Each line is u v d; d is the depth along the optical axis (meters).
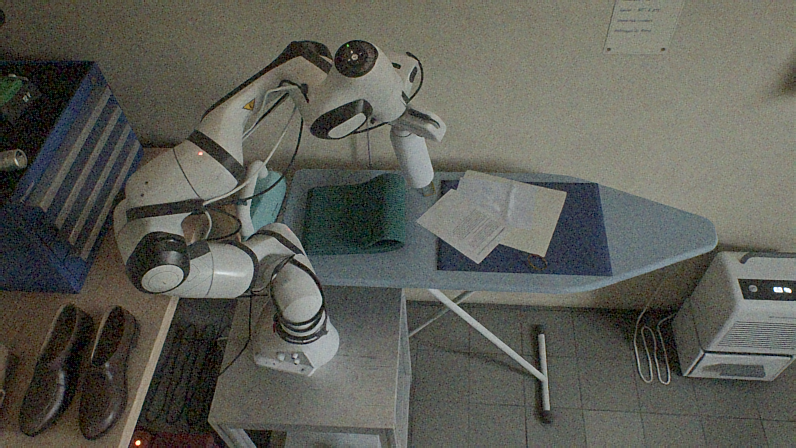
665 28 1.409
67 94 1.500
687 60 1.474
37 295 1.528
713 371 2.136
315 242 1.555
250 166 1.584
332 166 1.879
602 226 1.549
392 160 1.836
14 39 1.594
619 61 1.492
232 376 1.550
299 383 1.528
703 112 1.595
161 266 1.004
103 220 1.560
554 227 1.555
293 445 1.891
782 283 1.849
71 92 1.504
